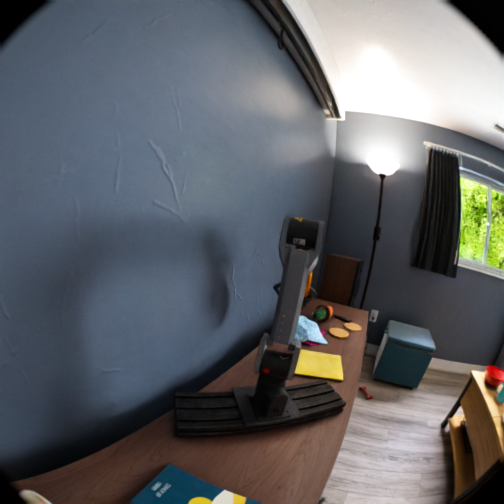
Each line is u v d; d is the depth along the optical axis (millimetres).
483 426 390
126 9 202
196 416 420
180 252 584
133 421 500
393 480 556
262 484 284
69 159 283
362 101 1563
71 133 268
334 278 1572
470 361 1335
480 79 459
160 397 596
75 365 350
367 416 1118
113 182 377
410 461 645
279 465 336
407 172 1639
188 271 625
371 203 1857
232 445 386
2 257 206
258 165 823
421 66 759
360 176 1878
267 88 751
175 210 539
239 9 459
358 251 1962
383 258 1847
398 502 392
